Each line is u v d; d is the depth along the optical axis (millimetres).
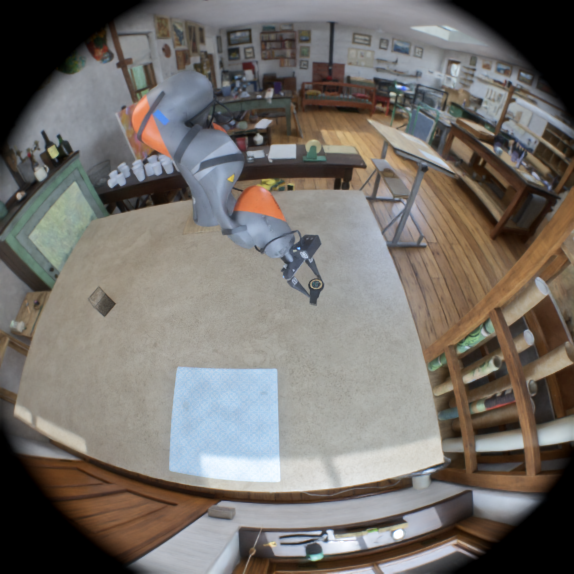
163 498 795
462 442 867
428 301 1738
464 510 555
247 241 593
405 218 1793
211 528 574
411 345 713
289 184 2500
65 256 1194
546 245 458
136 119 374
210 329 754
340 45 4810
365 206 1133
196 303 812
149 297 826
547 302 718
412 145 1529
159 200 2398
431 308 1701
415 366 672
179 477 478
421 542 494
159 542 371
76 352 671
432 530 531
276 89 3236
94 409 558
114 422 546
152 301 816
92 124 1457
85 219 1380
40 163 982
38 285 1027
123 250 986
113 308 794
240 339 736
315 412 606
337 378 663
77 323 746
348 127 4133
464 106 4450
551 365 513
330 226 1037
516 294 1760
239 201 580
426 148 1643
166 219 1104
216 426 575
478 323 853
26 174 835
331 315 784
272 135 3762
